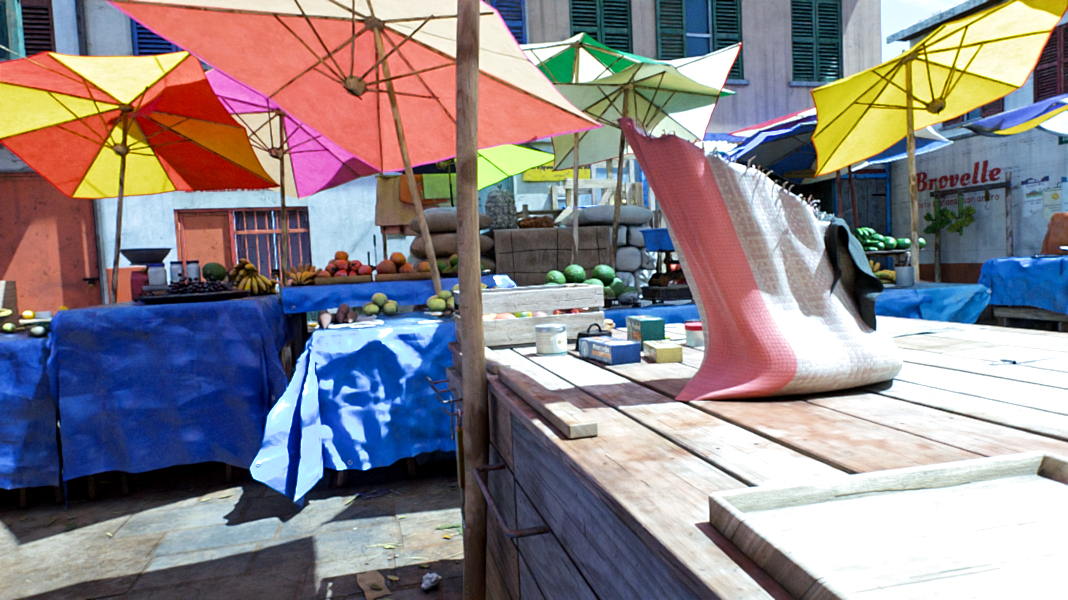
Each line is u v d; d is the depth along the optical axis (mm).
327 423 2838
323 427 2826
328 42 3827
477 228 1311
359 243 7991
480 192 8464
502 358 1480
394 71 3985
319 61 3942
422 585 1987
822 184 10792
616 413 998
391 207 7418
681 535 555
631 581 651
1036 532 511
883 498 595
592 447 825
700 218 1030
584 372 1368
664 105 5273
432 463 3224
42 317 4784
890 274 4069
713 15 9133
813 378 1016
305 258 7976
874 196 9410
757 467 718
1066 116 5147
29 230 7127
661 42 8914
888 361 1046
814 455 758
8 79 4800
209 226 7583
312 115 4348
